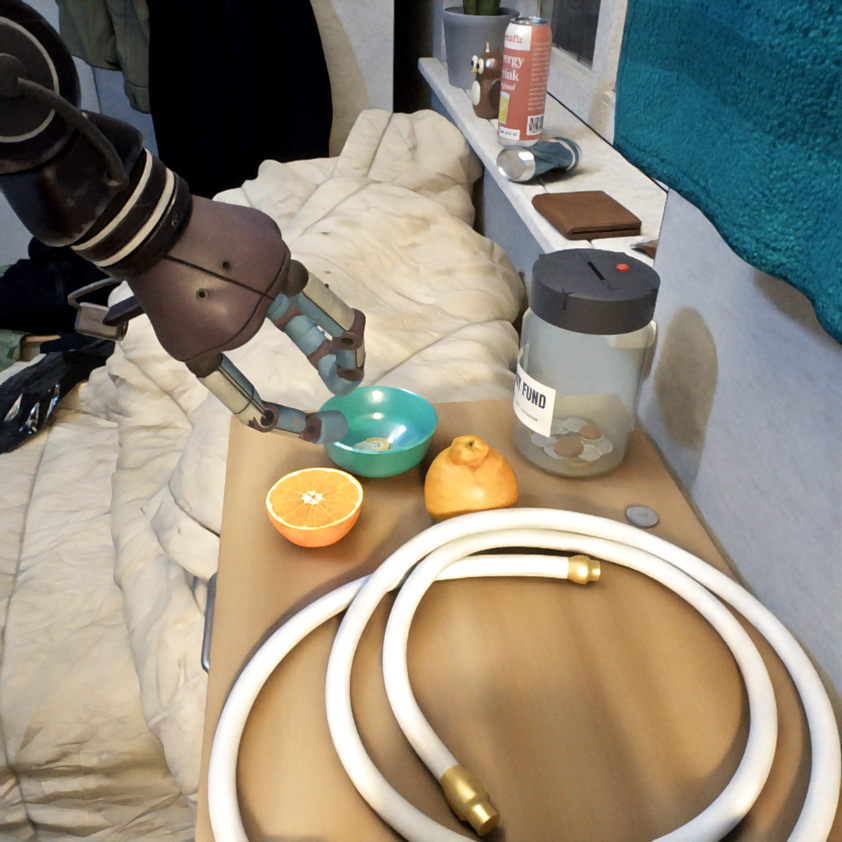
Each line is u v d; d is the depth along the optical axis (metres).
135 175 0.372
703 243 0.656
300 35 1.605
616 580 0.588
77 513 1.284
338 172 1.307
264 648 0.510
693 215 0.669
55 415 1.508
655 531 0.633
